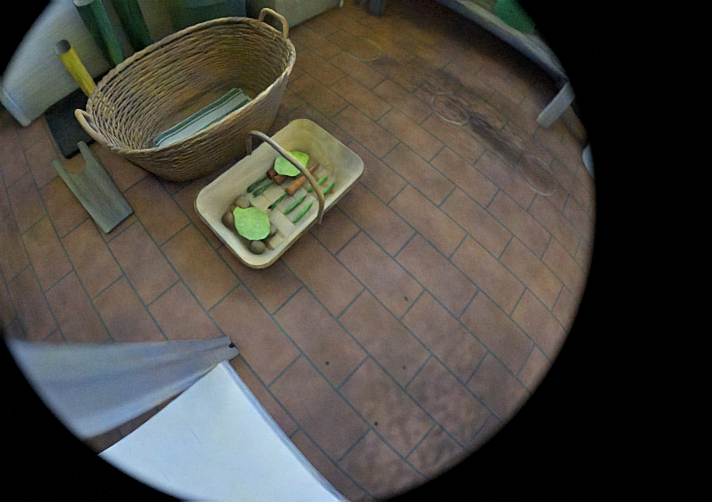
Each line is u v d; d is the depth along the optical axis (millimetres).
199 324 656
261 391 594
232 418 382
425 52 1121
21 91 844
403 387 595
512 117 969
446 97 1001
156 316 661
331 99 981
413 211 791
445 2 1318
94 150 881
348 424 563
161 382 216
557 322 642
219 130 646
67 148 882
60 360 130
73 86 994
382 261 727
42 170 848
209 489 333
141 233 756
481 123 948
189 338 641
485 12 931
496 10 920
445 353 626
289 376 609
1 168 855
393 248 743
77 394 123
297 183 793
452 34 1198
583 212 793
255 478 345
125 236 751
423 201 806
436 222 777
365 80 1029
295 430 559
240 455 359
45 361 118
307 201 798
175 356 292
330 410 577
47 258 718
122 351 198
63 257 720
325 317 666
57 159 867
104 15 781
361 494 491
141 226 765
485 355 619
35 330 630
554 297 674
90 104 651
